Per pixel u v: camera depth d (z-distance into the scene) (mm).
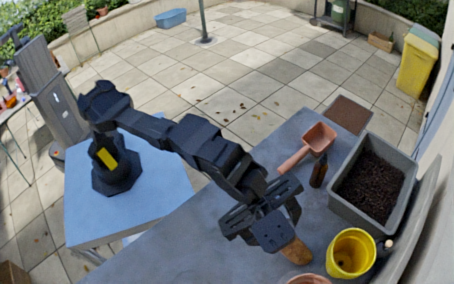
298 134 739
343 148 686
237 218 395
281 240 292
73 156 906
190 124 378
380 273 390
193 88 2407
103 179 768
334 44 2953
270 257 502
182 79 2543
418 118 1903
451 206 297
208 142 348
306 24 3469
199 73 2591
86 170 850
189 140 356
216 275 485
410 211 479
